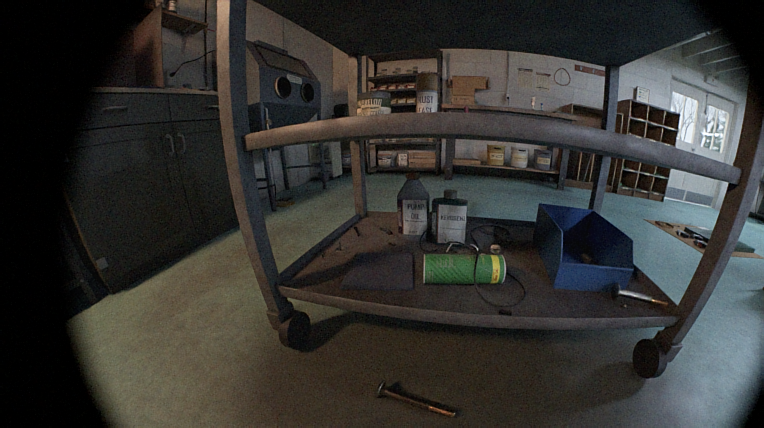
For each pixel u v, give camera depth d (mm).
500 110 2315
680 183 2724
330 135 312
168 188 802
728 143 2148
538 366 484
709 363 364
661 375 384
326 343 552
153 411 269
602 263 587
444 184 2526
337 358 512
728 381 297
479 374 479
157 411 273
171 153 768
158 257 807
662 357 349
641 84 2245
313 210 1652
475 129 281
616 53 467
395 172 3424
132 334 429
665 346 356
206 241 1119
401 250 689
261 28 1535
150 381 326
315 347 536
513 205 1792
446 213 675
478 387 447
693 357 398
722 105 1963
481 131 281
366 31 523
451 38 586
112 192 528
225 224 1260
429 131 291
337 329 603
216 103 972
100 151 449
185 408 305
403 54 2556
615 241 525
